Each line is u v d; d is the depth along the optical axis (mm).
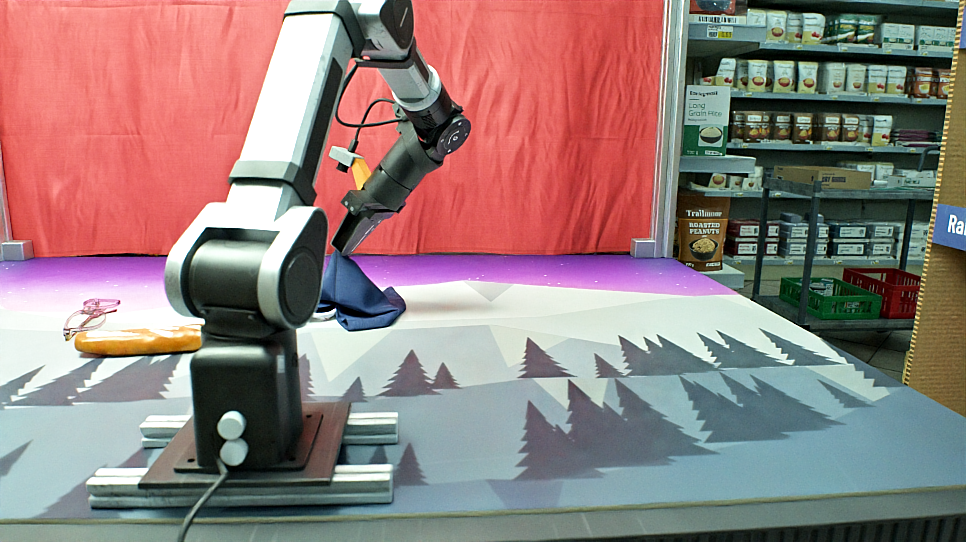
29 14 1183
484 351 767
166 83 1235
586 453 527
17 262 1222
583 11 1274
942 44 4446
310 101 489
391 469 460
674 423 582
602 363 731
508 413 600
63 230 1279
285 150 475
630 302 991
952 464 506
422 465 505
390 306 888
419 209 1334
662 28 1271
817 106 4849
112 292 1010
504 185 1334
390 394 639
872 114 4890
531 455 523
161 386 648
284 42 515
